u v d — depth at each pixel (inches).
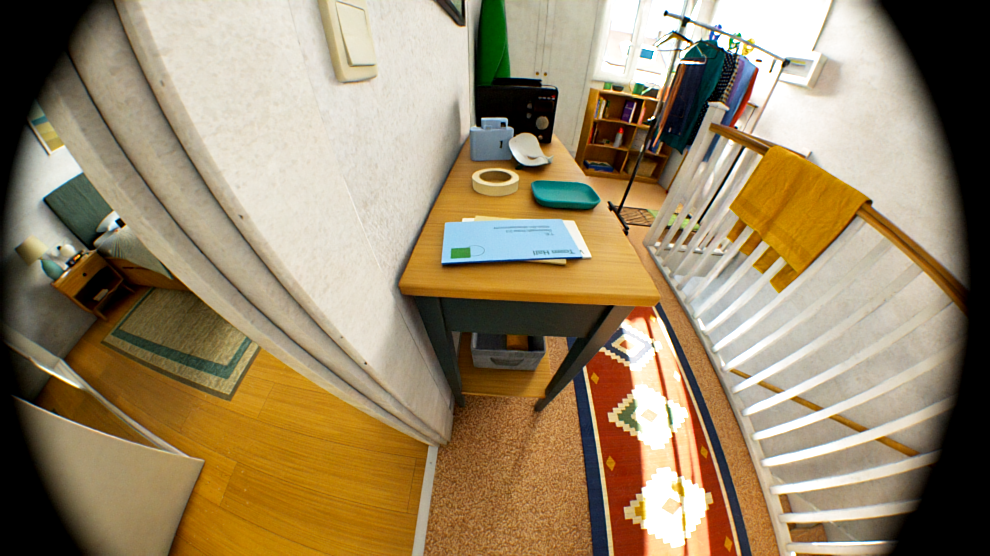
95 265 37.63
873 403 21.42
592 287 12.47
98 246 39.70
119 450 14.03
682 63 39.56
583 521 24.82
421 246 14.93
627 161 100.26
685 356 41.00
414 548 22.76
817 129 32.88
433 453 31.21
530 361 29.38
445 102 21.69
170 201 3.04
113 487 11.83
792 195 23.82
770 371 27.31
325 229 6.63
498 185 19.24
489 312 15.66
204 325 44.63
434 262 13.84
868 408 22.19
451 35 20.68
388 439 32.38
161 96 2.02
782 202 26.01
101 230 40.61
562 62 65.18
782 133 42.76
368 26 7.03
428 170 18.48
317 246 6.34
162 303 48.85
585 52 61.92
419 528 24.44
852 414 25.20
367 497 26.66
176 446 26.12
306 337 6.84
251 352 40.85
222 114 3.03
